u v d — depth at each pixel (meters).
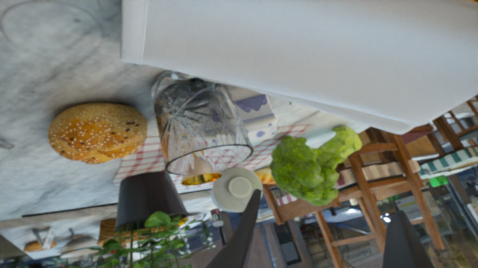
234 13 0.156
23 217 0.741
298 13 0.152
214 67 0.189
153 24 0.165
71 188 0.550
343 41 0.171
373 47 0.174
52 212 0.814
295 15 0.153
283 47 0.178
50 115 0.315
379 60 0.185
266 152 0.637
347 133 0.577
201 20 0.162
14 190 0.490
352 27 0.158
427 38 0.161
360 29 0.159
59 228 0.847
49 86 0.272
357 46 0.174
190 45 0.177
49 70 0.253
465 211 3.028
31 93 0.274
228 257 0.102
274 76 0.195
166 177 0.577
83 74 0.269
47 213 0.808
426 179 2.555
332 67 0.191
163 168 0.569
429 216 1.597
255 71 0.191
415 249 0.109
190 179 0.490
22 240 0.882
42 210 0.638
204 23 0.164
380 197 2.090
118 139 0.312
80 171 0.483
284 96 0.242
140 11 0.154
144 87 0.310
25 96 0.276
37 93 0.277
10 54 0.226
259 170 0.760
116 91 0.305
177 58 0.184
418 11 0.148
